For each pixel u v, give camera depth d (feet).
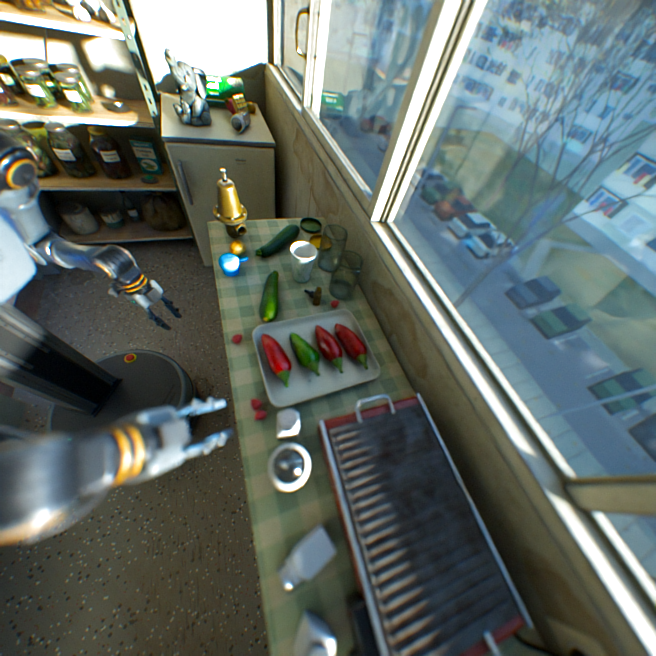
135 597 3.098
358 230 2.608
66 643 2.824
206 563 3.371
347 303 2.576
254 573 3.402
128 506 3.541
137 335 4.922
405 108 1.760
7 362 2.240
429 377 1.988
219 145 4.130
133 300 2.264
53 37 3.849
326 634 1.177
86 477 0.790
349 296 2.635
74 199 5.616
